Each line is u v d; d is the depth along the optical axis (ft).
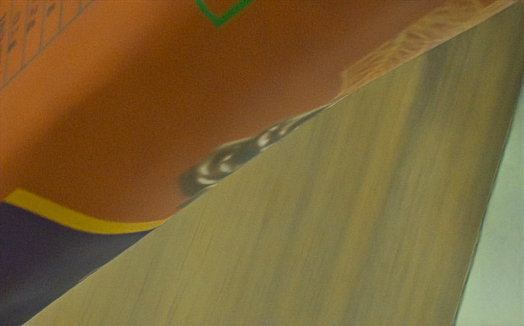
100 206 0.412
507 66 1.771
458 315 1.729
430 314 1.625
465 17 0.327
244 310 1.322
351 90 0.365
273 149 1.354
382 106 1.522
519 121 1.836
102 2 0.376
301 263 1.400
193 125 0.370
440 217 1.638
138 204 0.412
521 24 1.800
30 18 0.423
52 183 0.409
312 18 0.326
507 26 1.767
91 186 0.404
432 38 0.336
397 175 1.553
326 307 1.441
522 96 1.857
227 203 1.295
